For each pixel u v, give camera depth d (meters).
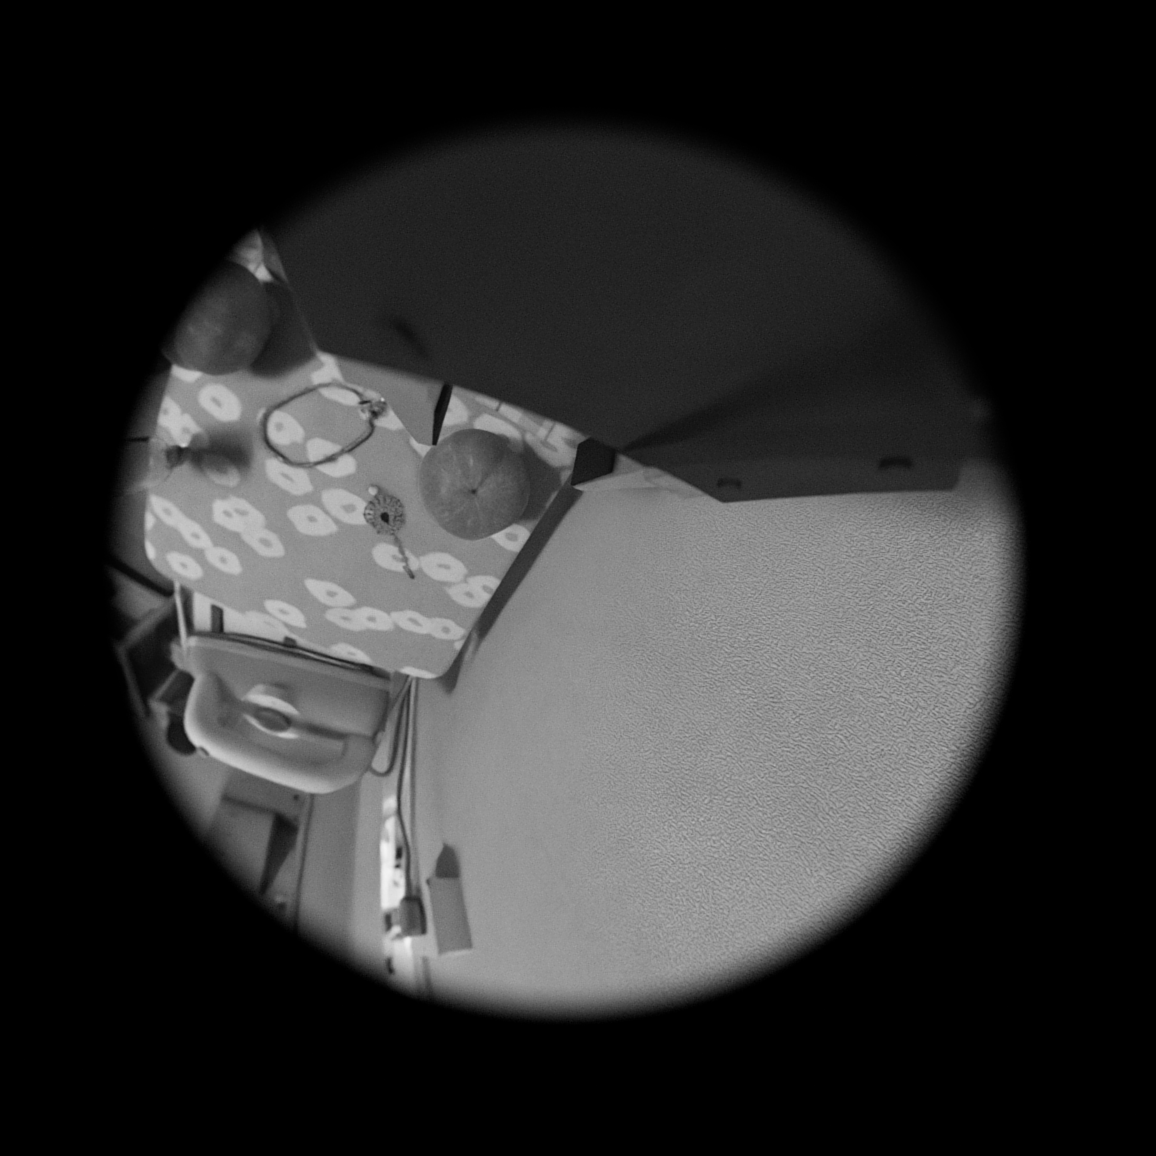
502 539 0.270
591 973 0.078
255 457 0.156
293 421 0.159
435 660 0.305
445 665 0.313
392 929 1.134
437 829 0.284
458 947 0.134
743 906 0.064
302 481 0.181
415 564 0.250
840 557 0.104
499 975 0.106
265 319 0.099
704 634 0.151
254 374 0.129
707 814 0.101
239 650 0.205
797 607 0.114
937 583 0.065
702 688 0.137
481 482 0.173
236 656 0.198
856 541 0.100
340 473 0.192
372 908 0.525
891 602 0.079
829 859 0.054
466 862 0.211
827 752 0.078
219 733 0.140
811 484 0.052
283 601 0.213
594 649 0.217
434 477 0.164
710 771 0.112
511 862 0.171
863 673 0.080
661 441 0.054
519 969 0.103
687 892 0.084
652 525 0.223
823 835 0.062
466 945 0.139
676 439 0.051
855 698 0.079
